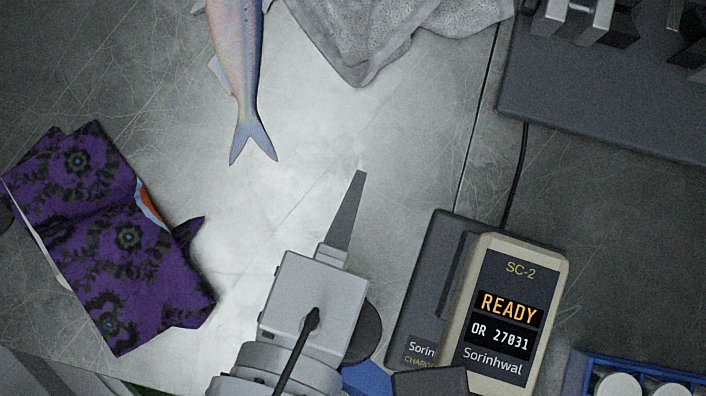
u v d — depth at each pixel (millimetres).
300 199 915
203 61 919
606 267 914
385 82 919
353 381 647
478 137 917
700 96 893
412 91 919
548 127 904
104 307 875
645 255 914
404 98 918
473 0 889
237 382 620
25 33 920
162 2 921
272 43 920
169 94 918
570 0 847
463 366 647
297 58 919
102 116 918
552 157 917
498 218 915
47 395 1536
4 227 906
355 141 917
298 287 616
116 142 917
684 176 916
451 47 920
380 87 919
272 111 918
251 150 917
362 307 634
